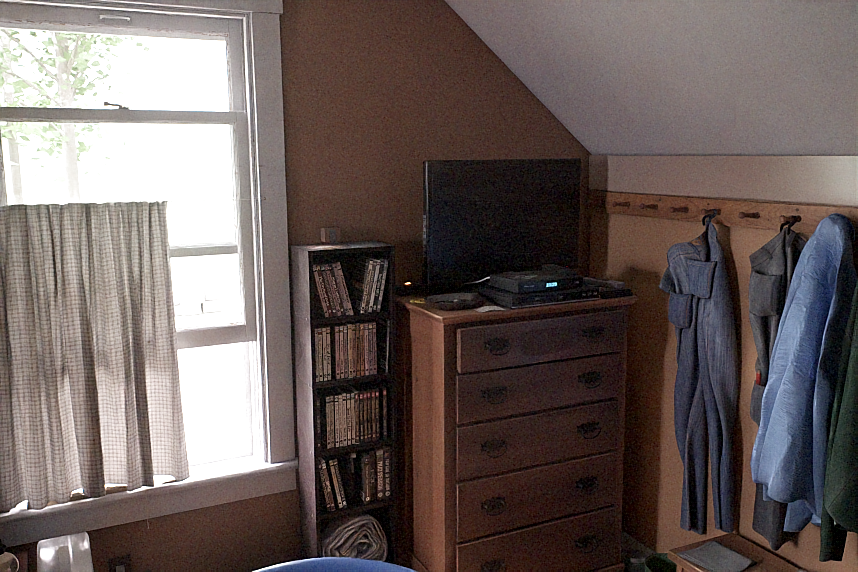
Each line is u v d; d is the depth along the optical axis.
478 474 2.727
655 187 3.019
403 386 2.935
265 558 2.976
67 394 2.600
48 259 2.484
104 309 2.566
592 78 2.831
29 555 2.617
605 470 2.973
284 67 2.749
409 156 2.999
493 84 3.111
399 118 2.960
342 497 2.825
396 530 2.920
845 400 2.185
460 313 2.621
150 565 2.793
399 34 2.914
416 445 2.890
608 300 2.850
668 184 2.956
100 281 2.562
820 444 2.308
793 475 2.329
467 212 2.909
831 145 2.334
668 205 2.957
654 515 3.190
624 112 2.895
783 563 2.587
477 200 2.925
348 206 2.921
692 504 2.927
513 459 2.782
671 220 2.976
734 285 2.731
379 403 2.877
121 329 2.568
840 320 2.302
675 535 3.091
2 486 2.514
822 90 2.185
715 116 2.580
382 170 2.960
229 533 2.901
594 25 2.577
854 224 2.300
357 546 2.886
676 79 2.550
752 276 2.502
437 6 2.963
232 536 2.908
